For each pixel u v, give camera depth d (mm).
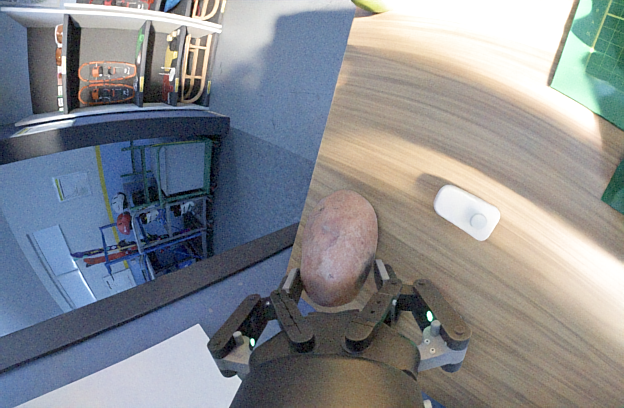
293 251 318
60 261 1868
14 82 749
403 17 135
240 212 2111
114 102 1665
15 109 857
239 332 108
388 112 178
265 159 1661
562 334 89
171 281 289
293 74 1267
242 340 107
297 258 316
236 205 2133
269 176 1677
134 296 245
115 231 2352
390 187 197
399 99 167
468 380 162
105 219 2174
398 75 160
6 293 838
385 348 79
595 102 53
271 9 1211
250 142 1740
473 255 152
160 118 1392
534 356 108
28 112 976
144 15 1148
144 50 1300
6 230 1061
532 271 114
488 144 126
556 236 96
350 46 179
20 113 913
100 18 912
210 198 2364
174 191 1993
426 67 141
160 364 175
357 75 186
